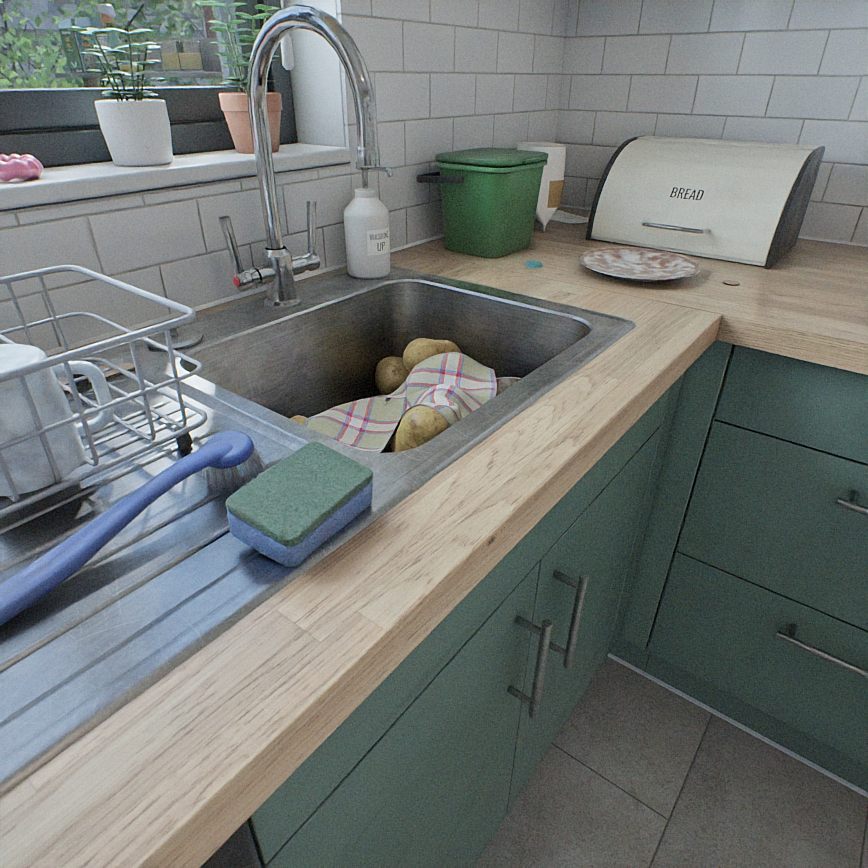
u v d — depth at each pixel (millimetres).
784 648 1062
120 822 271
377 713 479
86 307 742
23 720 311
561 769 1202
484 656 640
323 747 428
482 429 567
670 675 1342
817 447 888
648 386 662
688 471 1036
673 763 1212
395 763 542
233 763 295
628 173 1188
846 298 922
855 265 1086
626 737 1260
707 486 1025
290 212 939
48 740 300
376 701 471
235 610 374
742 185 1074
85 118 792
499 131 1307
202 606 379
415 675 514
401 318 1018
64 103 768
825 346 793
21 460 437
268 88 991
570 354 725
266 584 393
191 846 279
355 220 941
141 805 277
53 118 764
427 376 856
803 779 1184
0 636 366
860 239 1208
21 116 737
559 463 525
